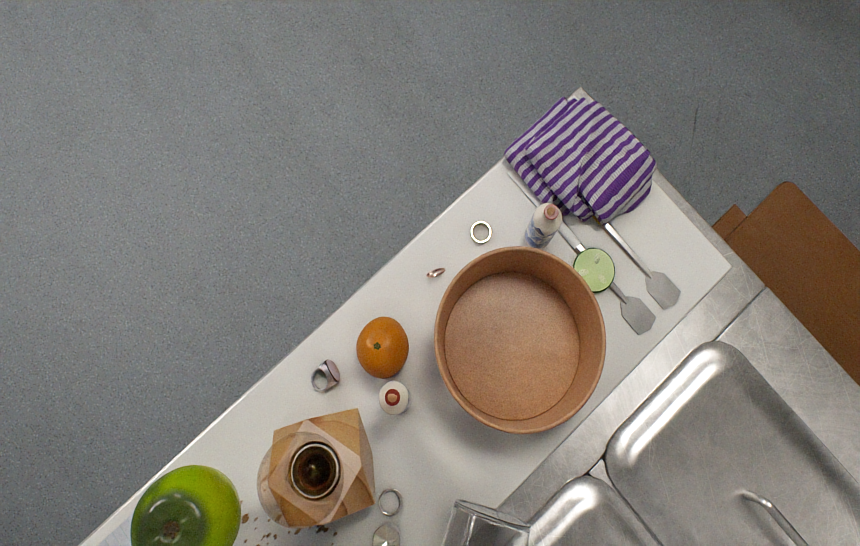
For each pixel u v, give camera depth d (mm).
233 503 447
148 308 1454
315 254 1478
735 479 537
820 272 884
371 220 1495
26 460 1385
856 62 1574
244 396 551
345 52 1588
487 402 540
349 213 1499
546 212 504
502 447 540
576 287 522
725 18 1602
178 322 1447
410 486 533
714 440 544
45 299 1460
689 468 539
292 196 1509
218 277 1468
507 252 517
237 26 1606
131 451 1388
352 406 548
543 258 520
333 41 1595
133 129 1548
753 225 899
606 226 576
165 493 427
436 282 570
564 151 560
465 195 588
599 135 573
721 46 1585
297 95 1564
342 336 561
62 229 1495
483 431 543
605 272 564
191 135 1544
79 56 1591
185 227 1494
